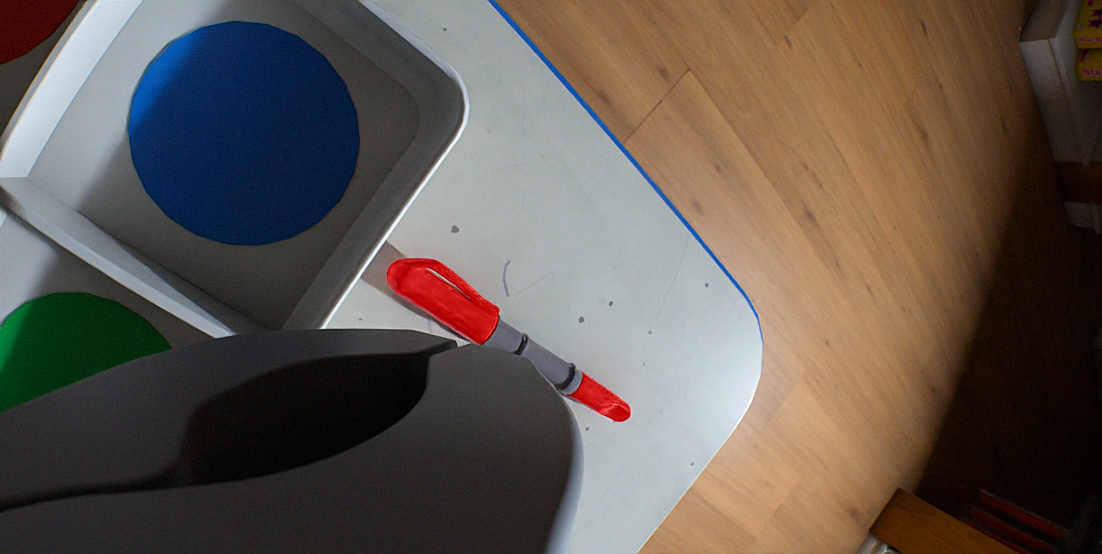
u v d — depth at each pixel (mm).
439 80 160
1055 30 1215
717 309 249
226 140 152
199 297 150
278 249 165
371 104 168
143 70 138
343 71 162
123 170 141
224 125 151
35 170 129
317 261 171
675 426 253
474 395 78
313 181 165
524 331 211
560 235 209
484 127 188
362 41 161
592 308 221
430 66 153
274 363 72
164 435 50
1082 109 1341
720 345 254
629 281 226
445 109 172
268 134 156
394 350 95
